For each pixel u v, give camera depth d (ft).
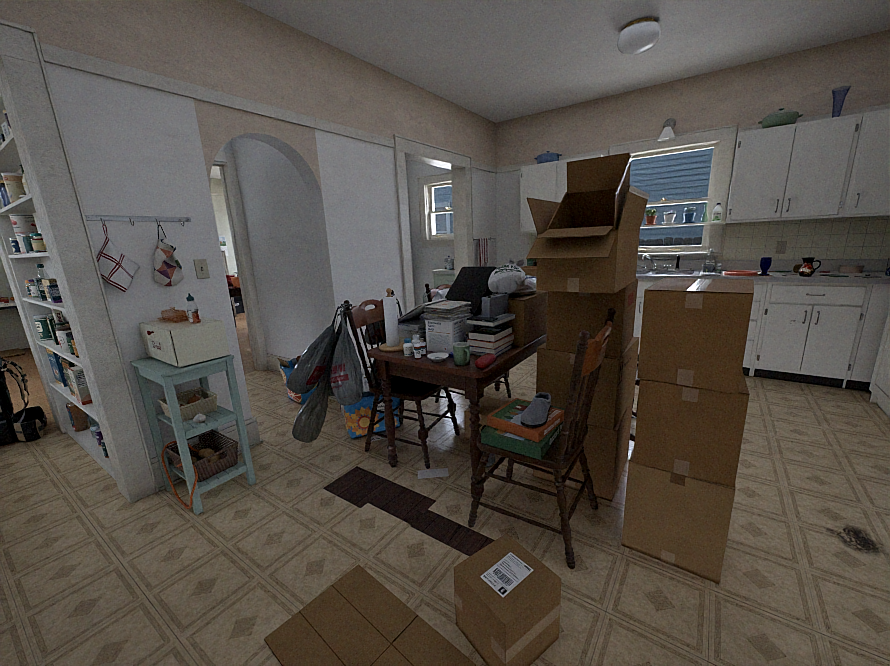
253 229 12.530
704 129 11.947
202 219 7.278
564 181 13.782
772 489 6.438
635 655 4.001
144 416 6.861
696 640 4.121
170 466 7.075
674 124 12.385
